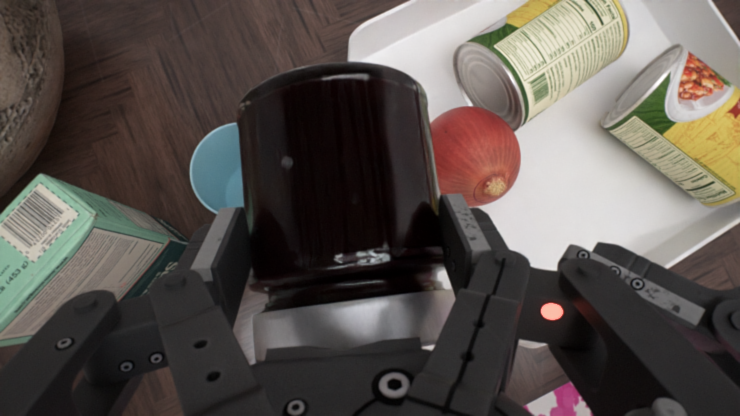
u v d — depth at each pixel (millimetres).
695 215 376
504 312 90
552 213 368
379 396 80
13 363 89
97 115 429
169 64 441
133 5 448
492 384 75
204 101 438
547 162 374
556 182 372
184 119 434
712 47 367
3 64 270
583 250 135
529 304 111
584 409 418
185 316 100
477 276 109
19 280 236
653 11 399
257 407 69
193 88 439
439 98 377
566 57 314
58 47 318
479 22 390
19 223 240
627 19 323
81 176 419
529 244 363
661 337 89
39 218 242
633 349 87
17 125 290
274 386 83
